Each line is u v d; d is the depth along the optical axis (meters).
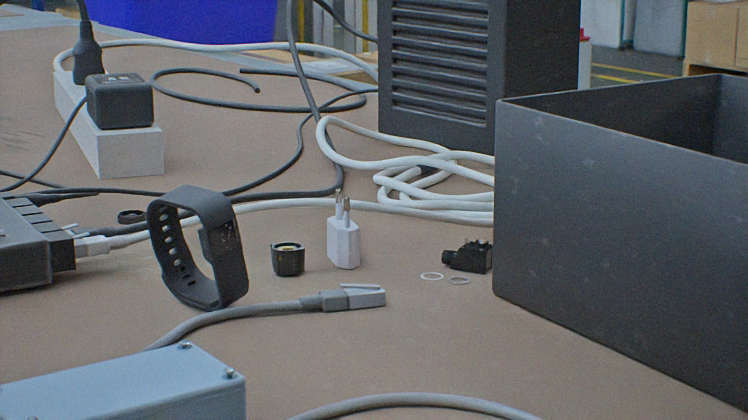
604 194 0.634
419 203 0.880
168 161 1.052
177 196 0.689
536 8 1.020
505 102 0.695
